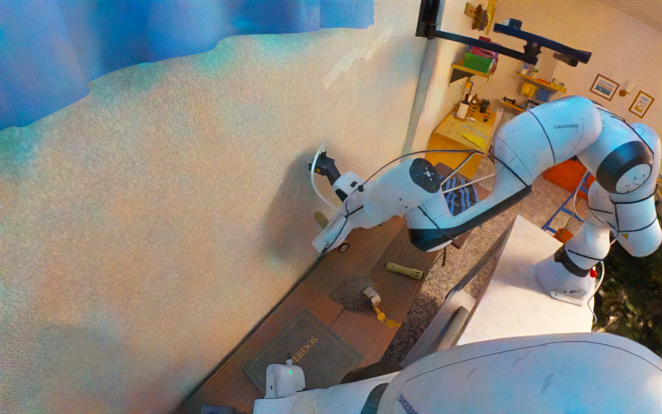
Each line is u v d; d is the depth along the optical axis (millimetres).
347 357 584
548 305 559
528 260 679
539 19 1819
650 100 1358
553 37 1834
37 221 151
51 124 136
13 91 61
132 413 357
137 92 192
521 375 51
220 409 234
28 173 132
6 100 63
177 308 378
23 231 140
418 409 80
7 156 110
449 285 1574
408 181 366
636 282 669
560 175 2376
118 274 256
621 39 1298
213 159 318
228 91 283
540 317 536
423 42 736
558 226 1973
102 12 113
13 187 123
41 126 129
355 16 264
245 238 463
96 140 178
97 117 170
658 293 671
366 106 620
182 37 131
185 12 121
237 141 338
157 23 118
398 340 1319
